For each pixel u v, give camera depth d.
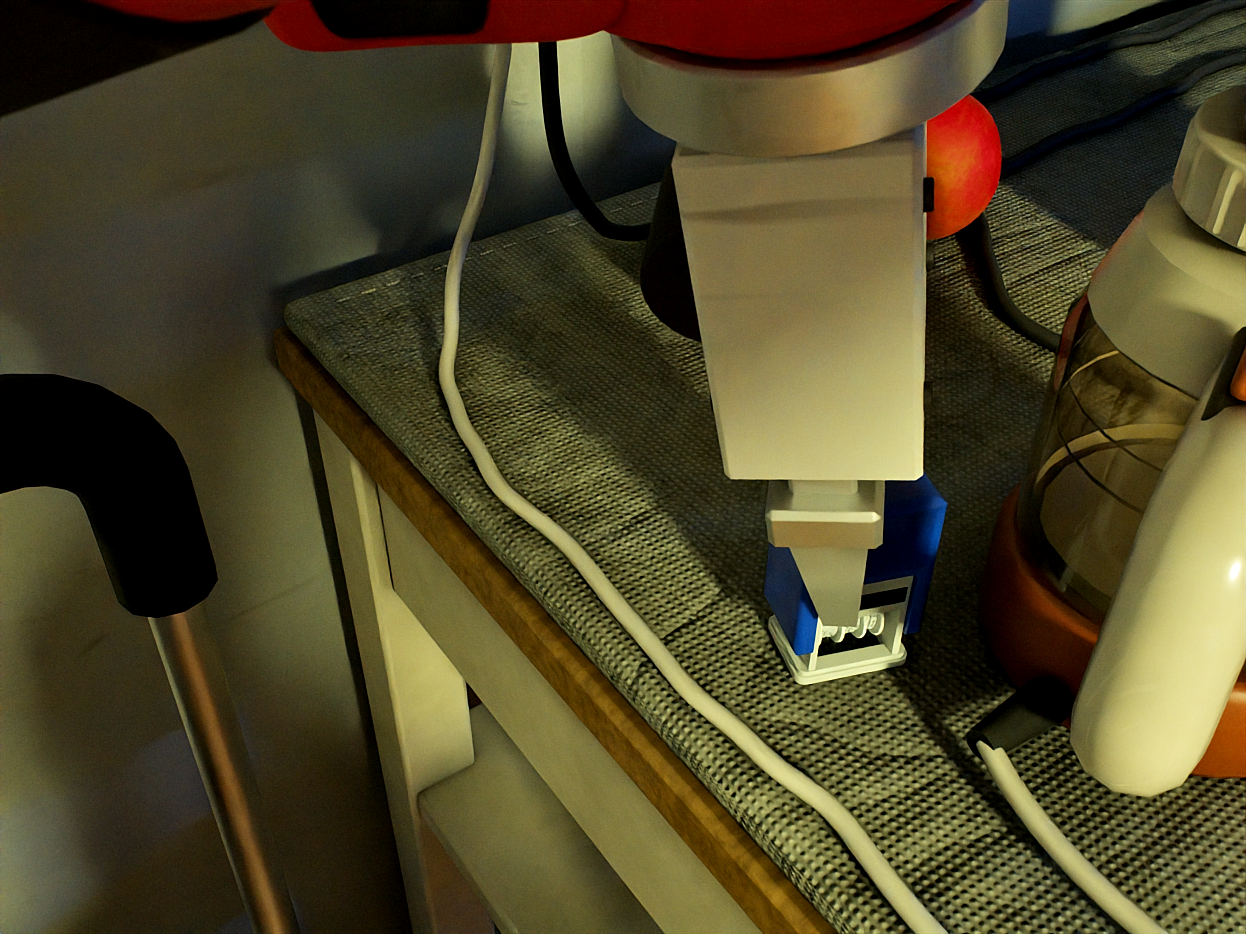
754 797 0.318
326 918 0.797
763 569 0.381
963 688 0.343
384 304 0.503
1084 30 0.749
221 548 0.594
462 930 0.757
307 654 0.663
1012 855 0.303
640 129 0.601
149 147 0.475
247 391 0.556
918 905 0.285
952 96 0.206
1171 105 0.635
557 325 0.488
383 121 0.523
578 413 0.444
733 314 0.237
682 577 0.379
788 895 0.311
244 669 0.644
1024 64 0.681
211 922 0.735
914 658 0.352
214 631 0.619
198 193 0.495
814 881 0.301
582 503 0.406
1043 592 0.324
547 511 0.403
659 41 0.188
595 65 0.568
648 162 0.615
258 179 0.506
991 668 0.349
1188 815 0.311
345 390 0.475
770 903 0.314
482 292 0.508
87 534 0.549
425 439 0.434
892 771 0.322
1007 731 0.312
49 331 0.491
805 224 0.218
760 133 0.205
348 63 0.501
